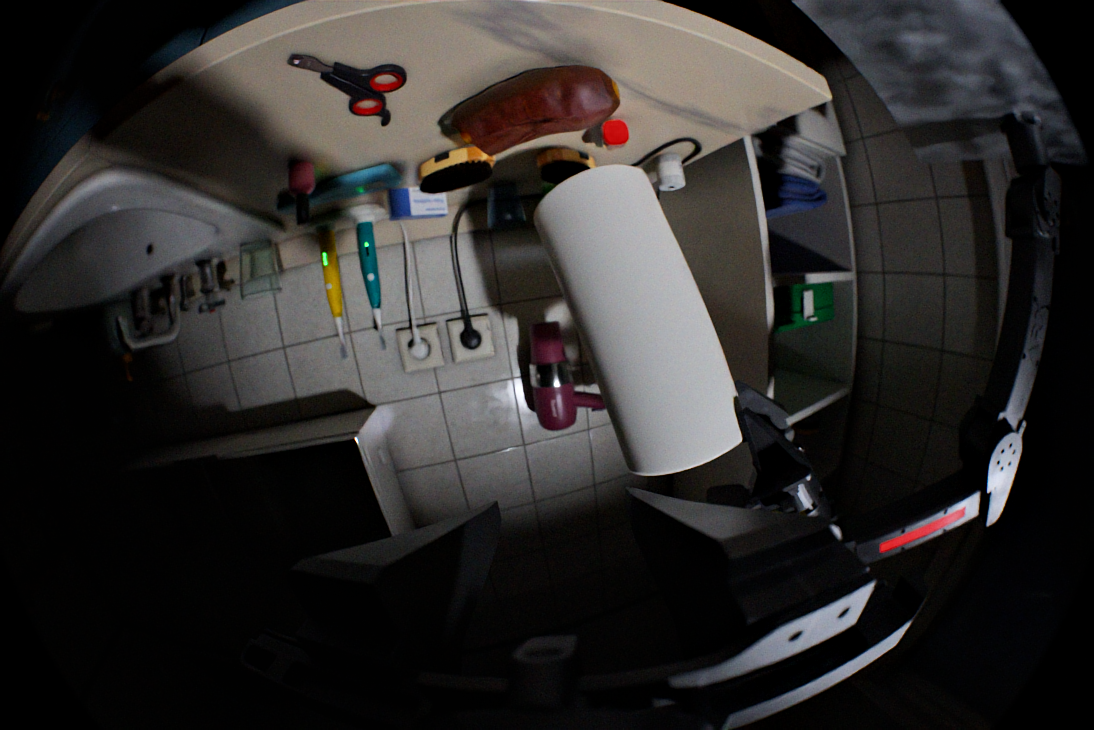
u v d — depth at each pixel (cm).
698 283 62.1
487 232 62.5
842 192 50.2
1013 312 11.6
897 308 47.1
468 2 12.7
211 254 37.0
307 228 44.7
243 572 43.9
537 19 15.3
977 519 25.5
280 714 64.6
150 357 44.0
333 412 60.0
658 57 20.0
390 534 51.5
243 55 9.6
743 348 53.7
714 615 5.5
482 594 76.1
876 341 53.8
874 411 55.9
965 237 27.4
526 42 17.8
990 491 12.8
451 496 69.4
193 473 39.1
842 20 8.8
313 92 16.8
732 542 5.4
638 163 46.5
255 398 54.5
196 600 40.1
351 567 5.8
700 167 52.6
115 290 27.2
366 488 49.2
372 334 59.8
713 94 25.4
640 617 94.8
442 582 7.9
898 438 49.3
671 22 15.6
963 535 27.8
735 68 20.2
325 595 5.6
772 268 76.4
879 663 38.5
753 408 32.2
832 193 52.8
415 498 67.3
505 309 66.0
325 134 23.4
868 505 56.7
